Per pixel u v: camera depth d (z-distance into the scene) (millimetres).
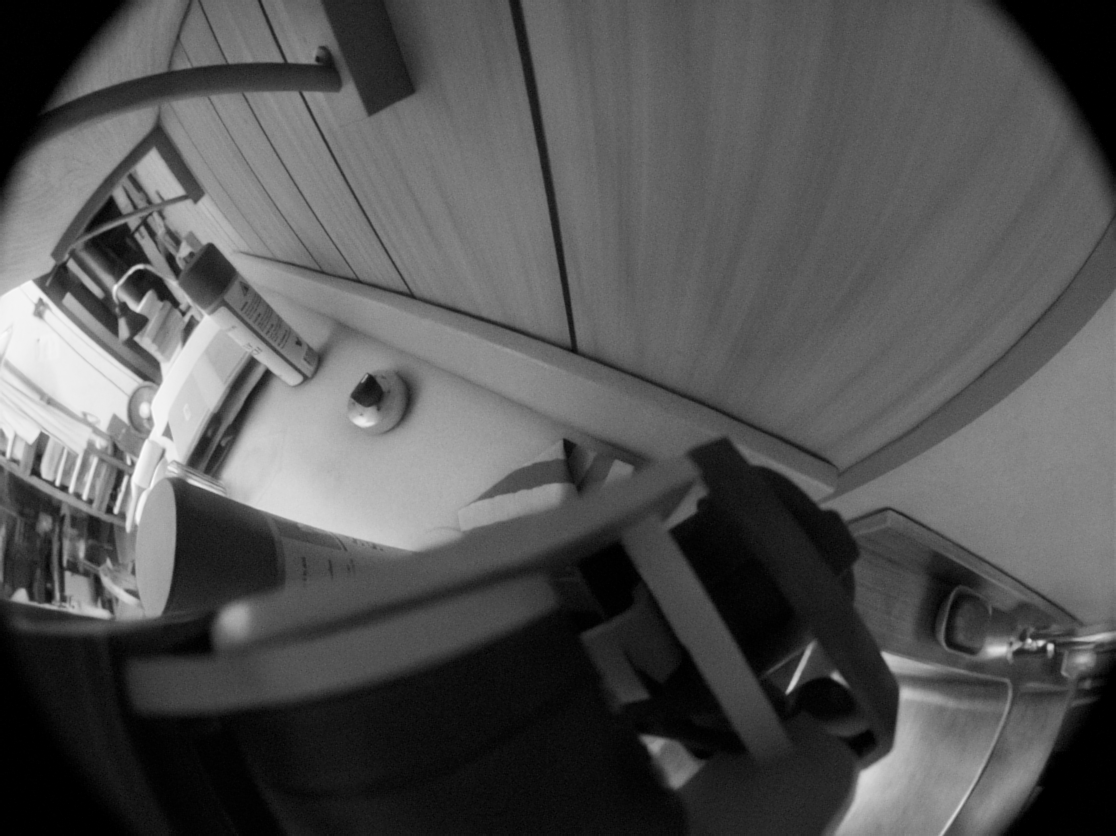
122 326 353
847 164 63
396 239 230
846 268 93
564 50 73
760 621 66
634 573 91
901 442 133
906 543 176
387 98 97
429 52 84
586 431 314
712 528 82
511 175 138
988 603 131
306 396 397
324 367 415
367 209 209
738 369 178
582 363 240
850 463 180
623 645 72
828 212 81
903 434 131
